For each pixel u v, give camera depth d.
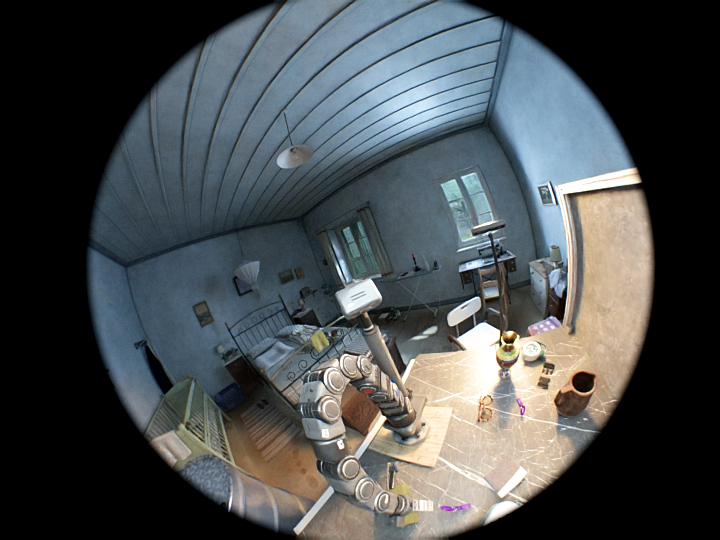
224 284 2.182
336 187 3.065
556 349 0.360
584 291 0.277
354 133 1.504
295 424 1.114
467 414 0.400
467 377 0.607
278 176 1.762
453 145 1.943
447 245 2.588
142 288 0.735
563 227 0.839
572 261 0.343
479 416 0.346
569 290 0.383
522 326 1.326
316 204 3.585
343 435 0.145
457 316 1.348
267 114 0.710
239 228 2.550
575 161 0.351
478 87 0.710
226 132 0.619
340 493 0.065
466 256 2.469
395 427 0.363
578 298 0.321
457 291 2.713
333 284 4.195
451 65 0.495
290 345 2.195
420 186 2.494
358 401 1.033
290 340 2.391
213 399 1.192
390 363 0.463
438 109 1.210
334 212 3.512
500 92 0.647
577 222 0.276
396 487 0.160
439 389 0.622
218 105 0.355
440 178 2.328
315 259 4.237
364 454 0.357
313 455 0.699
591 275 0.229
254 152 1.062
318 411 0.151
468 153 1.875
